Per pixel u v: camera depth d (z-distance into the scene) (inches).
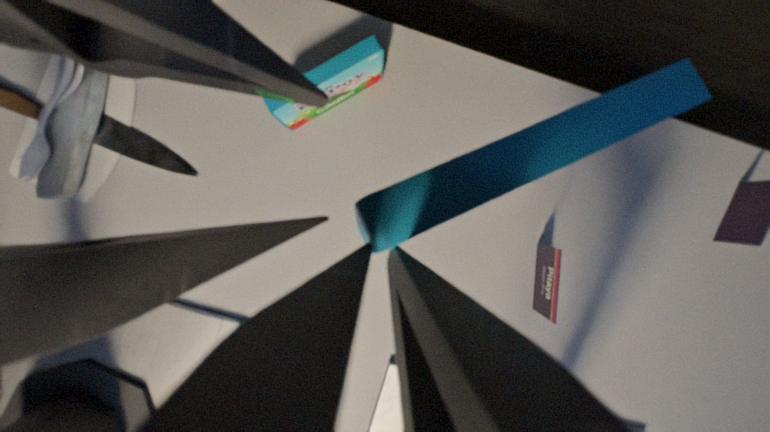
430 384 2.64
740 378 16.68
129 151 14.26
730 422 16.76
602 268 16.01
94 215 14.58
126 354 14.49
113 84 14.28
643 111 3.97
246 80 3.43
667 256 16.17
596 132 3.82
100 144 14.14
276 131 14.86
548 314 14.35
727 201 16.22
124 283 2.30
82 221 14.56
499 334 2.04
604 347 16.20
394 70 15.04
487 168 3.55
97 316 2.19
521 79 15.38
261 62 3.04
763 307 16.58
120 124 14.32
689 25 16.88
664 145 15.92
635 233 16.03
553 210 15.75
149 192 14.66
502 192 3.52
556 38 21.05
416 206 3.37
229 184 14.84
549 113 15.53
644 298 16.20
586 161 15.73
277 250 15.09
